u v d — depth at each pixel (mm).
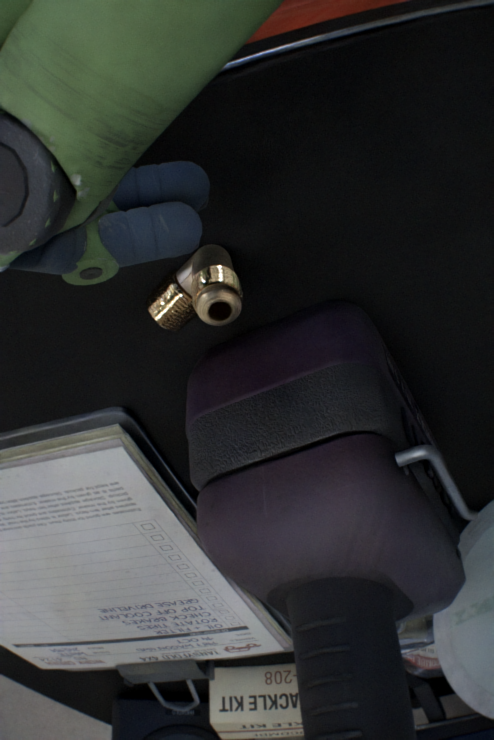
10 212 83
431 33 165
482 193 206
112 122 77
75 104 73
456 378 273
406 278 232
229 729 534
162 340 249
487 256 225
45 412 278
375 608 194
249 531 197
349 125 187
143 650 468
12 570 361
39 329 242
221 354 241
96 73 70
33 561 352
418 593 216
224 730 538
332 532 188
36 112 74
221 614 414
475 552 344
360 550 189
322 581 195
